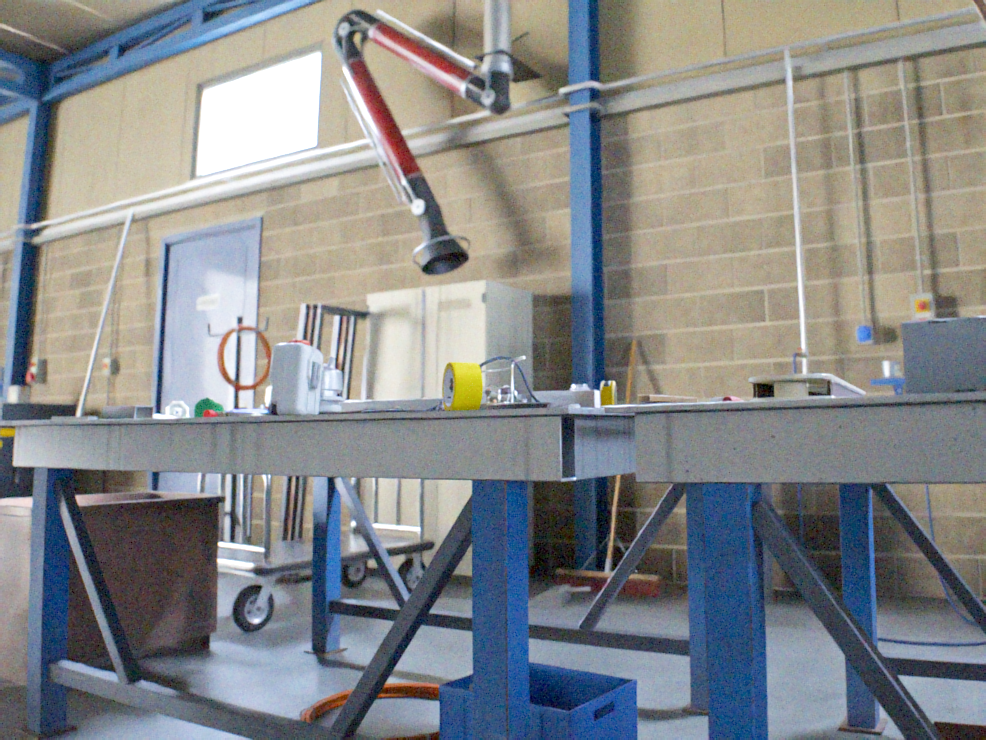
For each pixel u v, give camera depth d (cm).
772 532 135.2
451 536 163.9
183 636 312.6
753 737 130.4
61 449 226.5
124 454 212.4
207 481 654.2
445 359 487.3
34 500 230.5
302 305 486.4
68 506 226.2
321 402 216.3
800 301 438.3
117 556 292.1
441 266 535.0
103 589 217.3
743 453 137.1
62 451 226.2
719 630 135.2
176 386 685.9
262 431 189.0
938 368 130.2
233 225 670.1
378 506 459.3
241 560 364.8
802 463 132.4
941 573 223.2
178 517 316.4
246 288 659.2
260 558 371.3
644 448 145.3
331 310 492.8
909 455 125.1
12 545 272.1
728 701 132.9
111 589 288.6
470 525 162.2
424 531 439.1
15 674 268.7
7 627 268.7
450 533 164.1
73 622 274.7
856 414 129.5
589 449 162.7
